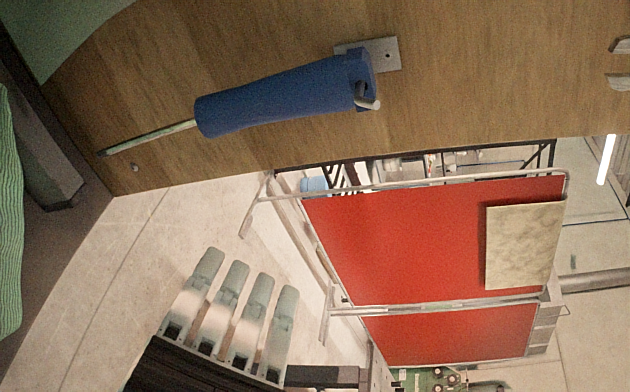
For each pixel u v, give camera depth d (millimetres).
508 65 208
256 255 1981
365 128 240
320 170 3182
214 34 184
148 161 250
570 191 7414
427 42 197
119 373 909
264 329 1961
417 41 197
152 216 1183
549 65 207
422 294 2773
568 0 176
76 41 129
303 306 2554
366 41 194
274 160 257
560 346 5100
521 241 2265
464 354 3669
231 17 178
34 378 595
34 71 131
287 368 1381
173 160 251
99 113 212
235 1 171
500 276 2547
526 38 195
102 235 928
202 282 190
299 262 2577
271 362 180
